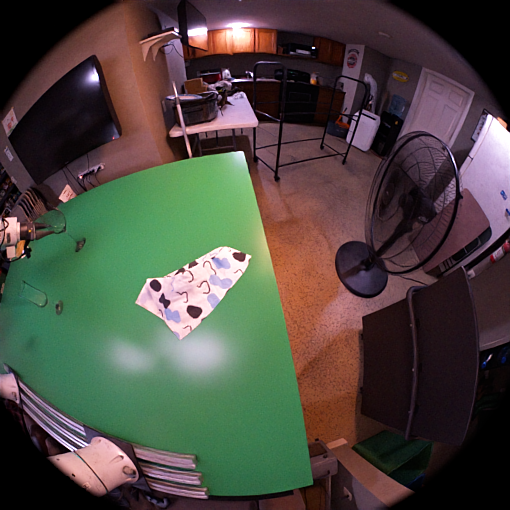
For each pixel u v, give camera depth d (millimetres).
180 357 328
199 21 580
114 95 597
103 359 301
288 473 173
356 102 2213
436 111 1020
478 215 664
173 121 1372
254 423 256
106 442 144
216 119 1245
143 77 635
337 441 641
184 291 380
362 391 813
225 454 209
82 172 986
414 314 521
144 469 132
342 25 617
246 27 1250
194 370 315
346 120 2650
